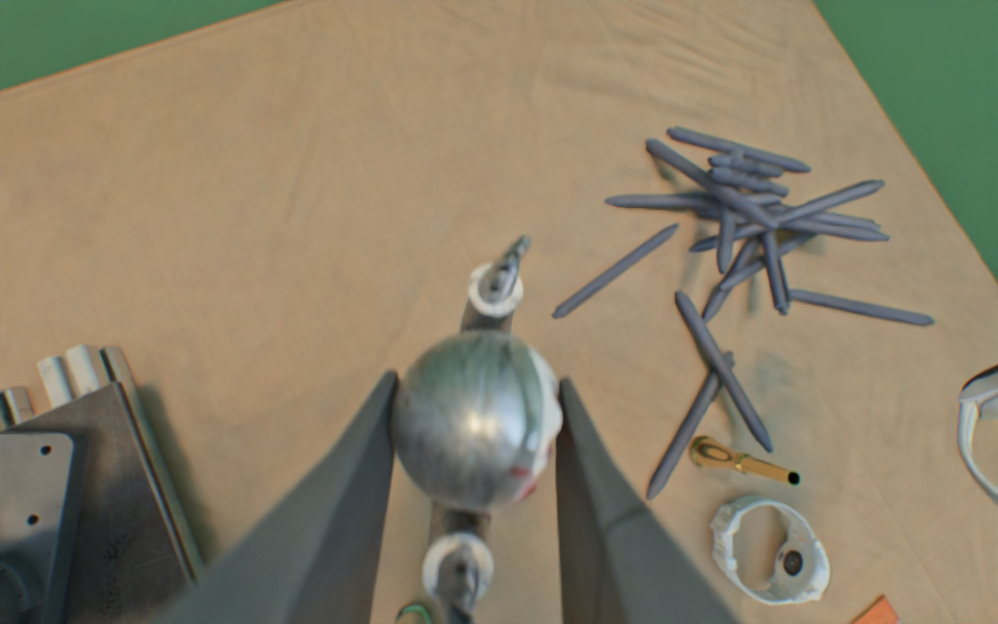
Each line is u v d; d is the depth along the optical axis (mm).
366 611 88
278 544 60
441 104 333
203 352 284
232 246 298
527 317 309
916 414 325
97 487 232
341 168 315
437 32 343
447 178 322
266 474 274
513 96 340
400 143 323
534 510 286
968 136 328
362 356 293
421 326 301
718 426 309
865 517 308
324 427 283
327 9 337
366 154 319
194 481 270
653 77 356
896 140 369
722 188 287
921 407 327
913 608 299
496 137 332
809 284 336
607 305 317
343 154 317
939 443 323
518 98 340
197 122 311
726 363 296
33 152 296
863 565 301
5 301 277
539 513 286
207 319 287
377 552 93
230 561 58
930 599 302
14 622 201
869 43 360
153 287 288
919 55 334
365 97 327
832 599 295
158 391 277
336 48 332
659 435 303
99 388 241
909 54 339
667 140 347
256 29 328
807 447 313
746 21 376
